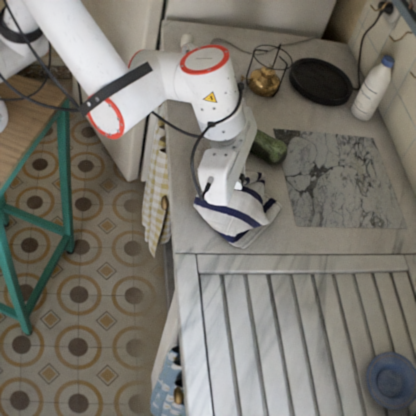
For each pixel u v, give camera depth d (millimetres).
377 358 870
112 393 1563
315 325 907
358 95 1257
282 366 851
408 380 856
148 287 1827
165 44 1308
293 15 1458
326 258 995
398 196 1146
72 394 1528
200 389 785
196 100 780
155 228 1726
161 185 1543
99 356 1630
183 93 784
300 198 1074
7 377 1504
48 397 1501
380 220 1086
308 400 815
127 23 1515
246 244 973
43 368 1556
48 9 689
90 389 1553
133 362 1644
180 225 970
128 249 1905
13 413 1436
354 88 1353
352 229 1055
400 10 847
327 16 1470
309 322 908
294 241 1004
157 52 816
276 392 814
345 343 896
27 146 1111
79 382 1559
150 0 1354
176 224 969
